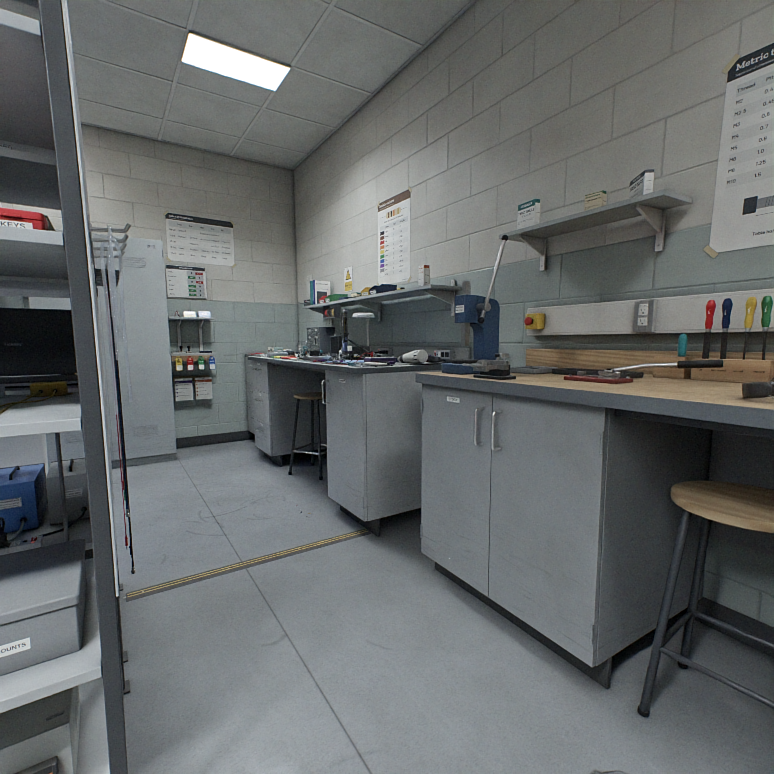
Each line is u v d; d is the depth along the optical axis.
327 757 1.118
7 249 0.794
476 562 1.658
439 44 2.613
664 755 1.127
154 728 1.207
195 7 2.398
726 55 1.467
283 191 4.588
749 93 1.422
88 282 0.782
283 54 2.782
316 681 1.361
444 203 2.668
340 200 3.789
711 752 1.137
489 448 1.558
